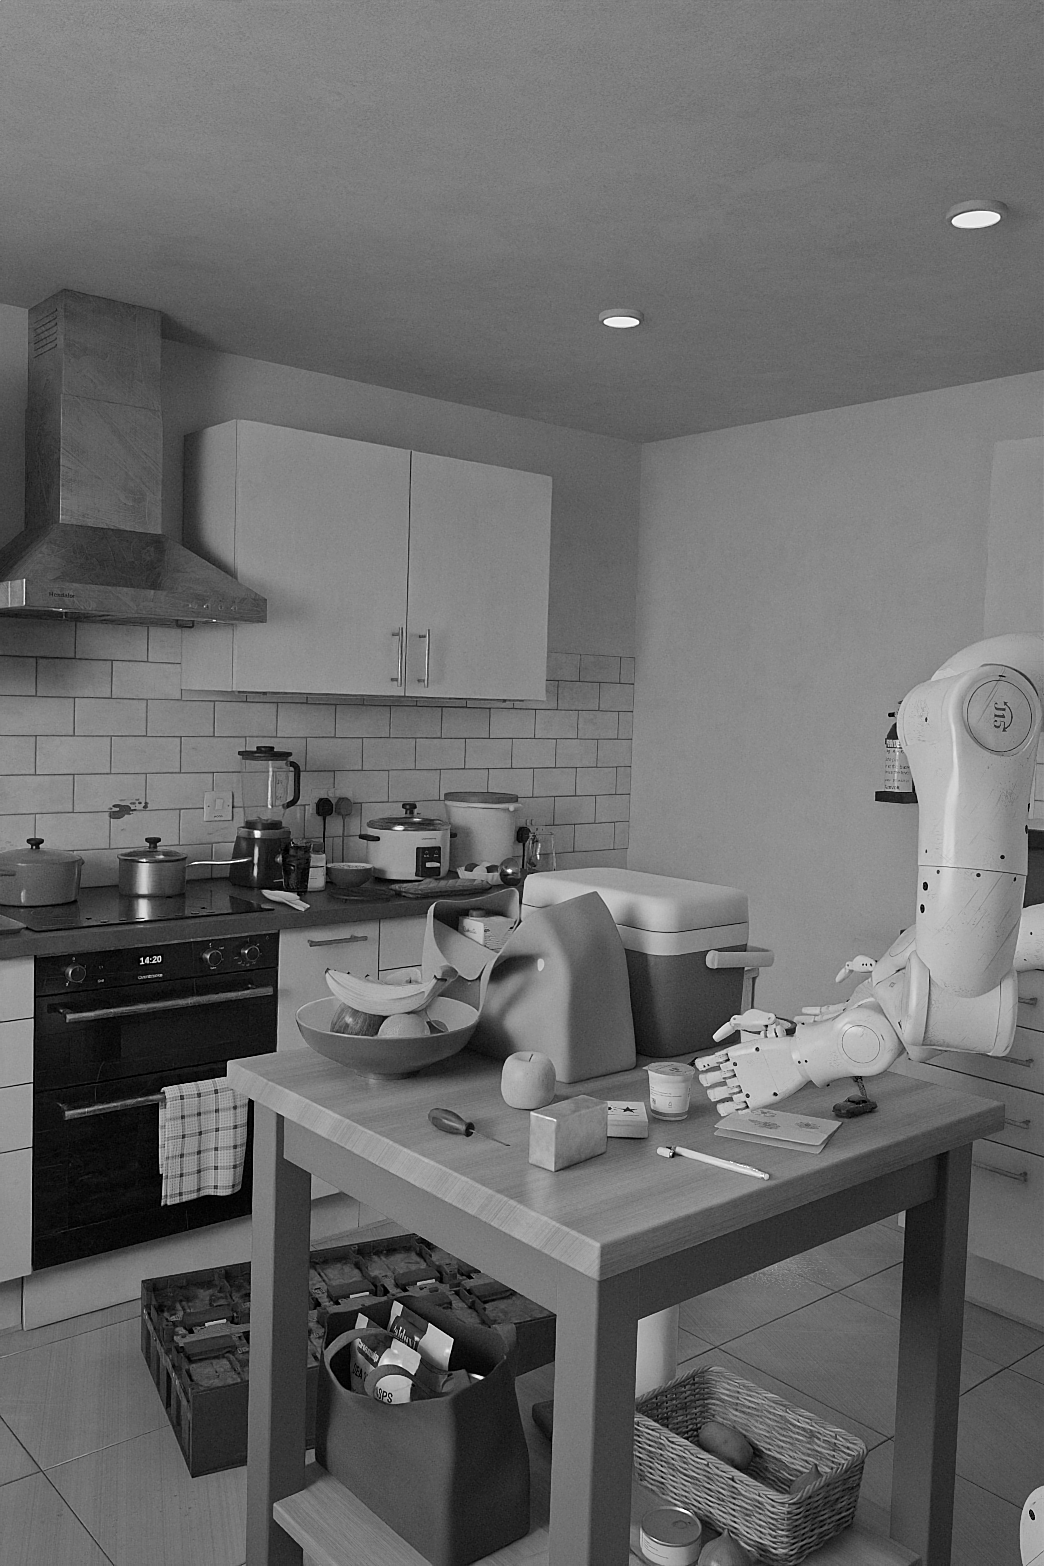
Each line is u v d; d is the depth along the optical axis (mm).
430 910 2041
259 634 3365
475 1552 1777
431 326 3290
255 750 3546
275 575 3384
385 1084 1810
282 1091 1779
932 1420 1805
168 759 3565
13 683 3279
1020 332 3185
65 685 3365
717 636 4427
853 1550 1830
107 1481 2341
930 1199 1785
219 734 3661
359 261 2815
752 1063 1546
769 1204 1475
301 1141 1829
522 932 1863
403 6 1770
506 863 3666
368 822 3758
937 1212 1795
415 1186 1617
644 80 1959
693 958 2004
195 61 1943
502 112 2080
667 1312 2123
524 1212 1386
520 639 3945
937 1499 1821
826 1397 2702
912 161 2217
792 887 4198
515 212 2504
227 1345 2551
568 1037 1837
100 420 3139
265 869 3489
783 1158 1562
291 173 2350
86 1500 2284
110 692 3445
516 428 4303
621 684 4692
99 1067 2895
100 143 2246
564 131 2142
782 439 4203
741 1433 2052
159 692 3535
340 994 1821
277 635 3400
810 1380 2769
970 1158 1818
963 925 1122
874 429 3935
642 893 2022
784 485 4199
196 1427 2356
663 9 1757
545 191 2397
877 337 3265
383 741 4027
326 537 3477
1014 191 2330
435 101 2049
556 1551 1399
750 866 4331
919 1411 1821
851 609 4008
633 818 4749
